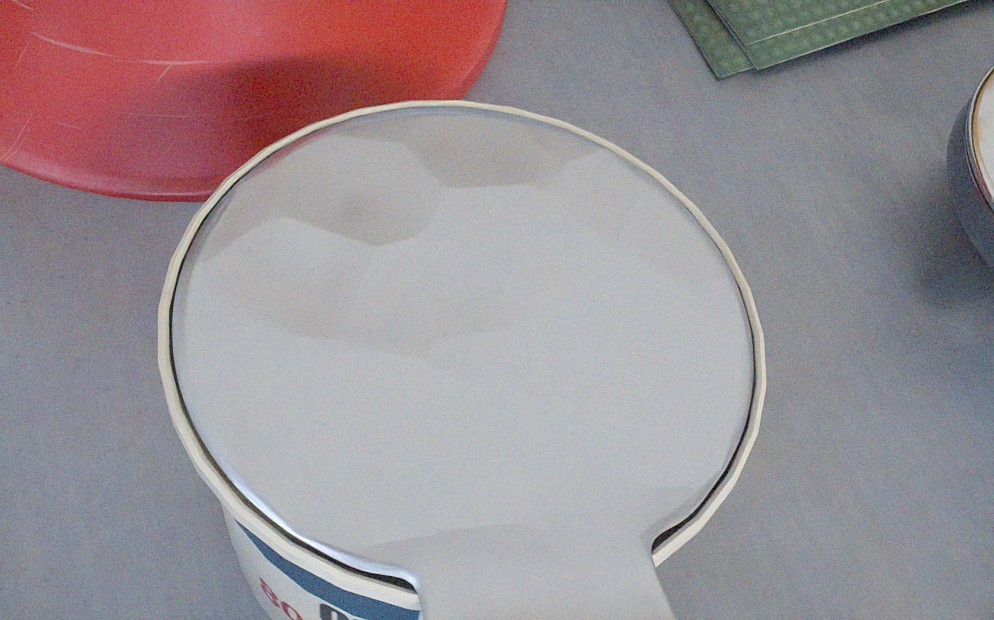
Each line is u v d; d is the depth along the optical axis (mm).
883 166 250
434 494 149
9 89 221
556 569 146
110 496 194
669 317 167
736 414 160
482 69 250
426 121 180
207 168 223
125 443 199
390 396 156
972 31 274
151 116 219
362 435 152
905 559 205
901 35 271
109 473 196
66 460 197
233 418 151
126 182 223
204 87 219
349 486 148
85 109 219
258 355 156
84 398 202
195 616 186
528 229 172
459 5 242
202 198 225
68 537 190
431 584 143
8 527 190
